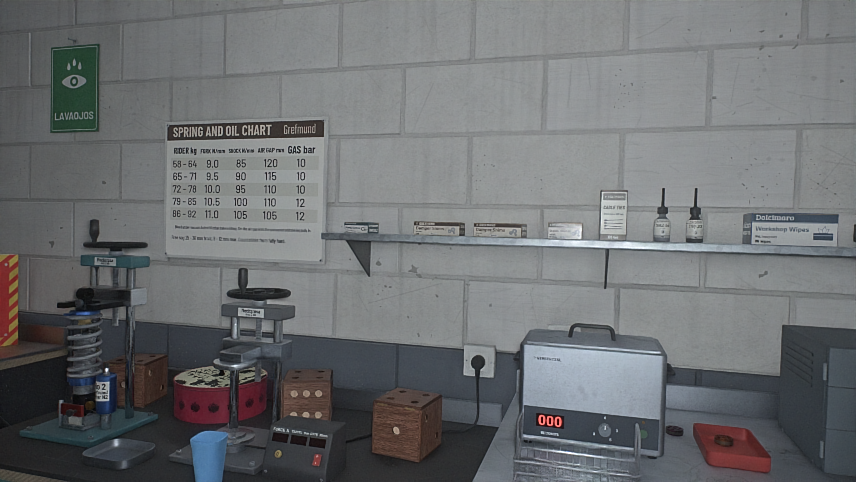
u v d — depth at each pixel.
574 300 1.515
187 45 1.843
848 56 1.332
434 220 1.620
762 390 1.393
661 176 1.450
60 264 2.007
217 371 1.691
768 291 1.389
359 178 1.682
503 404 1.573
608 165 1.486
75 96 1.968
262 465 1.247
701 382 1.432
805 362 1.140
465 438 1.466
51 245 2.017
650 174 1.457
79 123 1.965
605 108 1.485
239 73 1.792
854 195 1.333
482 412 1.567
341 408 1.682
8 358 1.791
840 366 1.023
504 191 1.563
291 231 1.734
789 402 1.223
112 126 1.933
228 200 1.795
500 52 1.559
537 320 1.543
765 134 1.383
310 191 1.714
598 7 1.486
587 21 1.494
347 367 1.704
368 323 1.682
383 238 1.451
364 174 1.677
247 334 1.799
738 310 1.405
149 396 1.668
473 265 1.591
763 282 1.388
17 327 1.967
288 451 1.211
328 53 1.704
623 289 1.480
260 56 1.768
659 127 1.450
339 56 1.698
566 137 1.515
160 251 1.886
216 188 1.806
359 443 1.414
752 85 1.388
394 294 1.658
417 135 1.633
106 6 1.932
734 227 1.404
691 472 1.050
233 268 1.810
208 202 1.815
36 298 2.041
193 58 1.838
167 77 1.868
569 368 1.136
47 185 2.017
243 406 1.560
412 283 1.642
